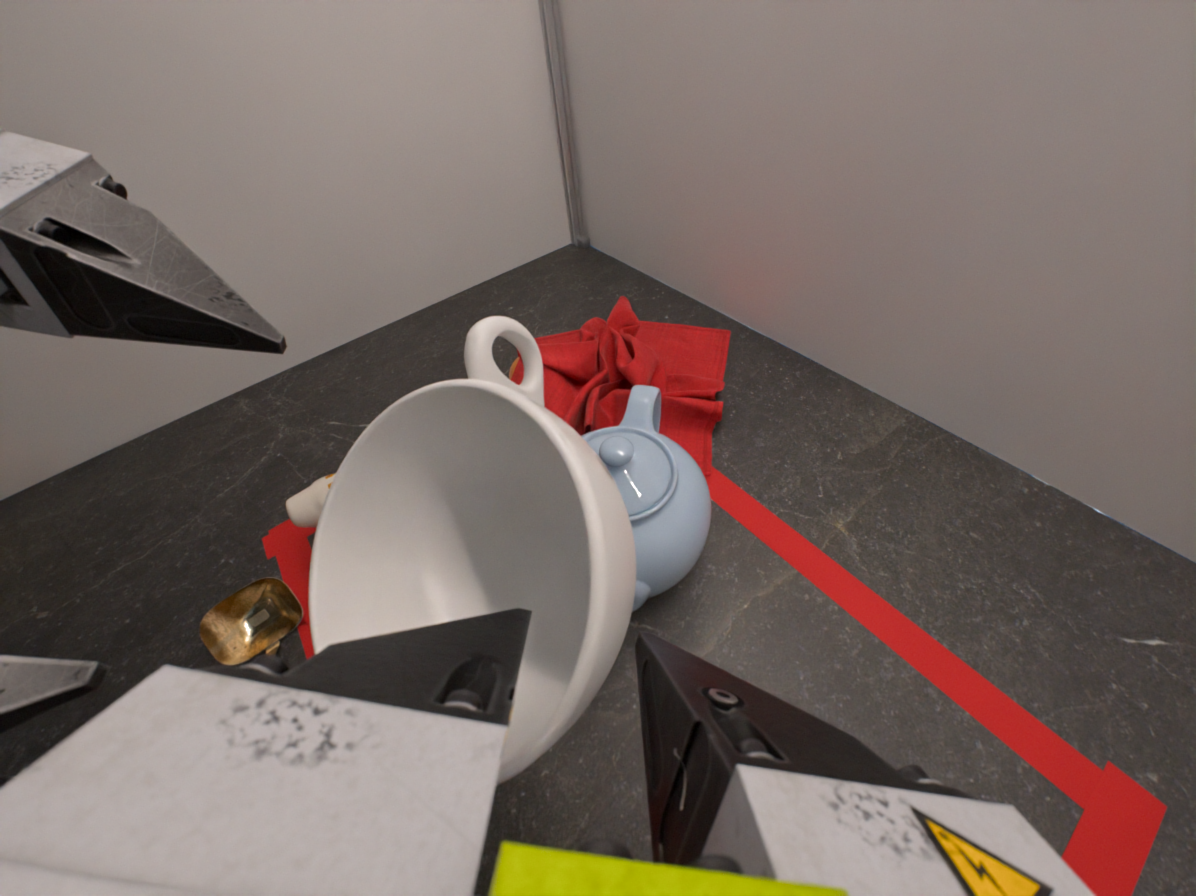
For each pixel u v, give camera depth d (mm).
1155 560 363
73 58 382
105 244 122
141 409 562
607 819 287
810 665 336
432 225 660
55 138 400
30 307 125
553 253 816
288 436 552
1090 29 263
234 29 432
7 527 493
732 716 78
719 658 345
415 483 157
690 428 494
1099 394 353
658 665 97
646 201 647
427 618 155
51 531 484
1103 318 327
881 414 494
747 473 457
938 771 288
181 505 493
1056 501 407
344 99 515
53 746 340
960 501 415
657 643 112
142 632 397
